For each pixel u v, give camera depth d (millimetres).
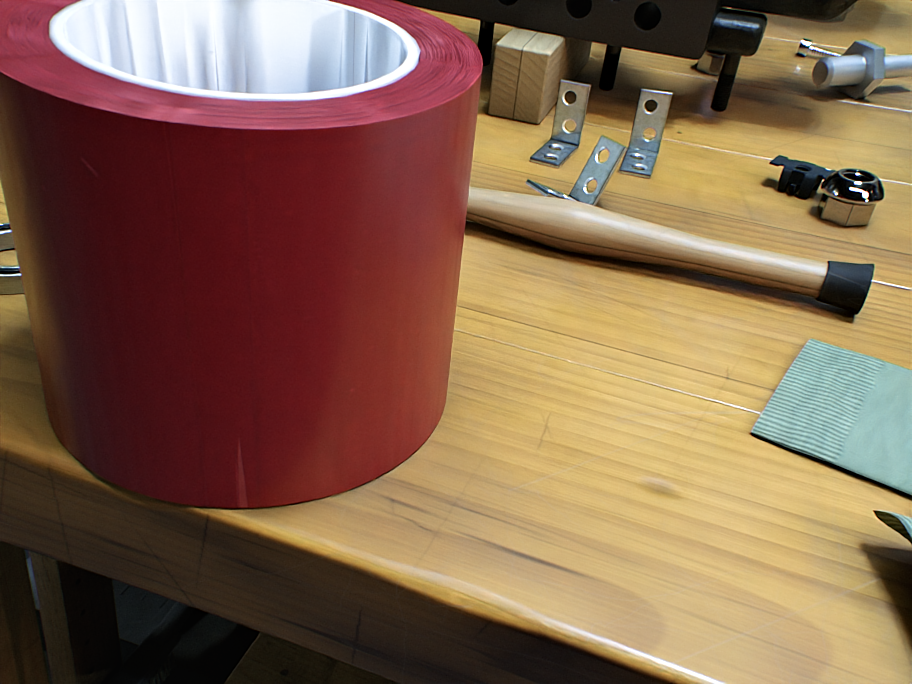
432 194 220
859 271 345
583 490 260
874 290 371
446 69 228
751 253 353
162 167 190
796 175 435
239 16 266
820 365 319
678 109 525
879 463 278
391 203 210
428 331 245
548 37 488
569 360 313
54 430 259
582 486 261
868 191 407
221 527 242
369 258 214
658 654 217
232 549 245
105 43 246
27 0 234
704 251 356
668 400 299
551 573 234
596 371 308
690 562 242
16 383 276
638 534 248
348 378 230
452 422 279
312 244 204
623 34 480
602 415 289
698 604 231
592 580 233
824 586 240
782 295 362
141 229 199
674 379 309
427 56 234
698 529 252
